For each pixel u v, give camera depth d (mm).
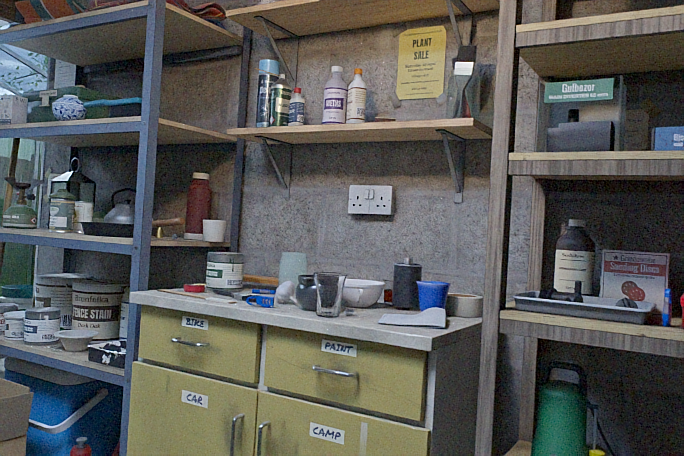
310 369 1388
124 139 2204
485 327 1241
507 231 1252
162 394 1619
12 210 2182
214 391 1527
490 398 1229
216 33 2003
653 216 1474
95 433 2161
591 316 1173
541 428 1281
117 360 1788
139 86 2420
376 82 1878
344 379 1342
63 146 2653
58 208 1999
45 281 2249
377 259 1851
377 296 1615
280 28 1951
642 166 1109
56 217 1998
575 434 1248
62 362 1903
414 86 1808
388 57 1861
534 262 1544
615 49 1305
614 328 1122
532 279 1545
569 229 1453
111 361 1800
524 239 1630
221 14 2076
